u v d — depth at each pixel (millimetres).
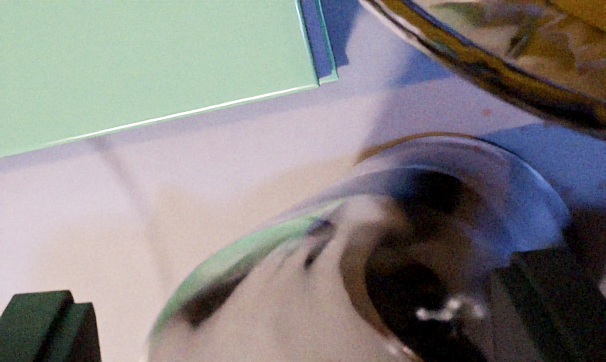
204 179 212
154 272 217
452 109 197
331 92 202
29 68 204
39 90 205
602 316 108
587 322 107
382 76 199
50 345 116
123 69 200
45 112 205
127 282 219
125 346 222
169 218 215
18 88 206
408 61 198
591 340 103
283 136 206
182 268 216
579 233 195
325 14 200
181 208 214
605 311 109
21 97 206
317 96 203
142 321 220
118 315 221
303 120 205
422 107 198
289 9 190
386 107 200
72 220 220
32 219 223
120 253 219
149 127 213
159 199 215
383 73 199
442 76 197
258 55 193
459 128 197
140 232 217
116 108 201
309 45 190
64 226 221
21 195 222
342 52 201
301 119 205
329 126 203
